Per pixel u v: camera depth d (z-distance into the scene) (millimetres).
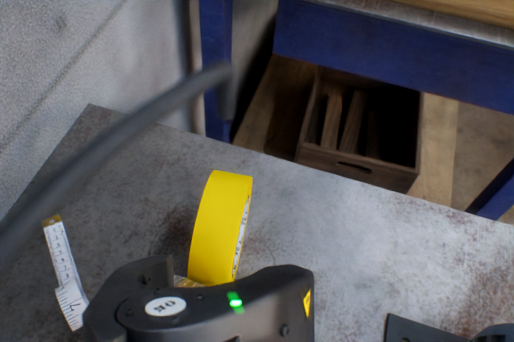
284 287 224
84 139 575
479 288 490
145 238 502
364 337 453
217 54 812
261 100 1418
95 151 89
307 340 254
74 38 538
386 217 534
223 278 394
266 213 528
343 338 451
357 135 1303
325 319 461
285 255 499
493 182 901
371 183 1159
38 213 82
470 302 480
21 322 443
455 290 487
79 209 518
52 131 550
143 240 500
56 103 541
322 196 546
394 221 532
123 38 653
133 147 572
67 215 513
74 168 87
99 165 90
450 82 771
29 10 451
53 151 562
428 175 1286
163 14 762
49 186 84
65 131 577
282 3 750
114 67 652
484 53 708
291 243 508
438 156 1328
